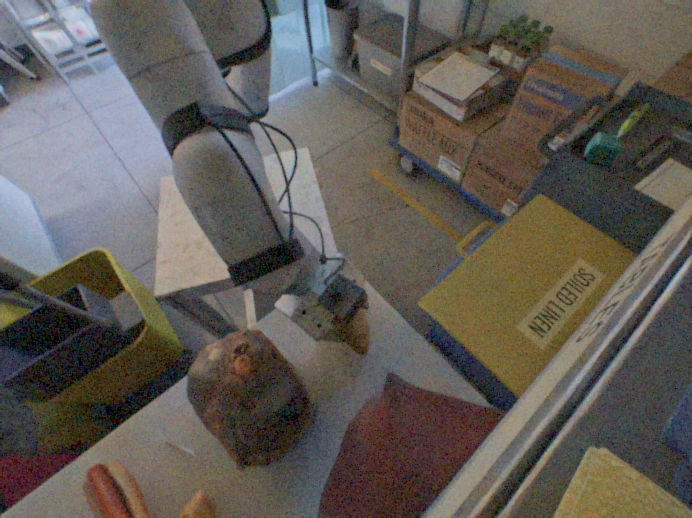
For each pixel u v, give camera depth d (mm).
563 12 1307
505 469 80
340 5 1966
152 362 1113
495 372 485
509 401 489
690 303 99
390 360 478
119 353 956
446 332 543
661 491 54
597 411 85
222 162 264
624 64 1257
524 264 576
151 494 404
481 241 640
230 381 378
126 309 1006
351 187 1791
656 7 1104
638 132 690
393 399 410
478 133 1245
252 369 385
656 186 603
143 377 1143
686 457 75
